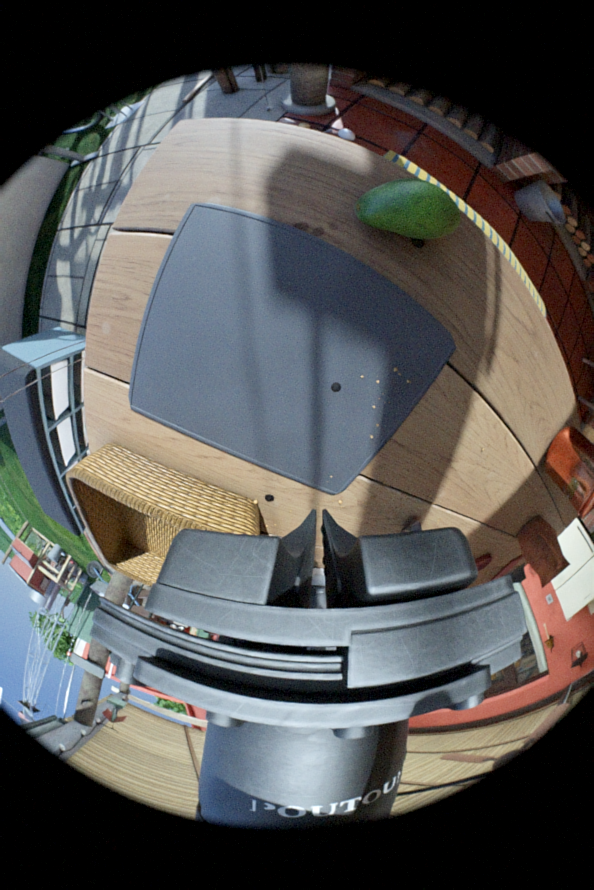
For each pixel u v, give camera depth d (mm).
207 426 236
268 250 137
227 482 285
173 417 230
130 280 143
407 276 142
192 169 77
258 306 166
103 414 230
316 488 282
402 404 212
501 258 101
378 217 93
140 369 197
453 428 226
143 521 345
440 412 216
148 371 199
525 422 209
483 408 207
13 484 1810
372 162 71
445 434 231
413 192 63
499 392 192
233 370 200
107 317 162
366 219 99
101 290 143
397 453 250
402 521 326
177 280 149
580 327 443
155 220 109
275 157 76
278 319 173
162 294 155
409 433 233
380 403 213
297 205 111
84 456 1173
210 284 154
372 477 272
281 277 151
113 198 356
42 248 367
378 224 100
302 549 69
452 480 274
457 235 103
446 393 202
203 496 256
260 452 253
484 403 203
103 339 176
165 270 142
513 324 141
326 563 96
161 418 231
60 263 496
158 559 420
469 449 242
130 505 195
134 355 188
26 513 2371
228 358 194
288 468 265
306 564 72
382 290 151
